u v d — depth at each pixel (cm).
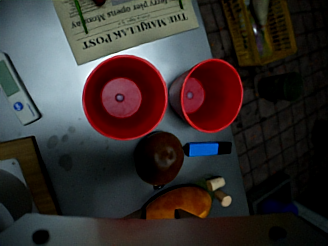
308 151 183.9
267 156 163.7
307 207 173.1
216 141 39.6
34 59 26.6
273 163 167.9
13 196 23.1
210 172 40.4
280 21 145.4
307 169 188.8
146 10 30.4
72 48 27.8
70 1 26.5
